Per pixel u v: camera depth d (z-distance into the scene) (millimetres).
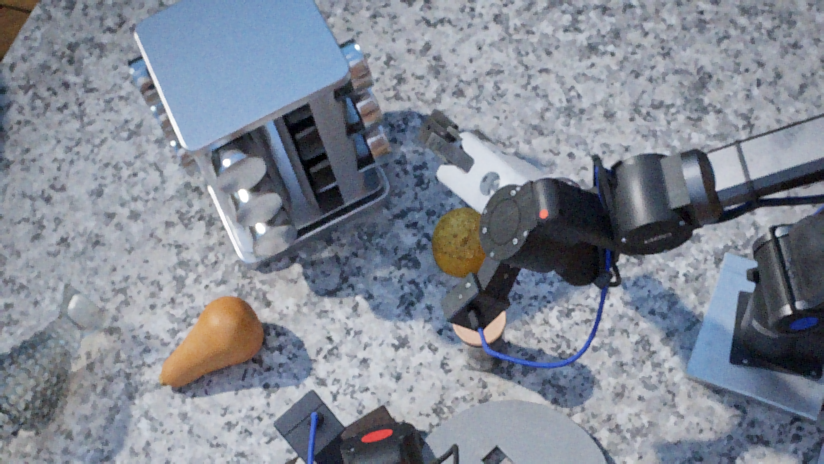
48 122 1286
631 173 827
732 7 1275
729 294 1154
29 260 1232
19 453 1164
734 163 810
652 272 1180
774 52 1253
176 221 1233
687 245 1187
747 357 1129
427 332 1175
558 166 1224
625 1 1285
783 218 1191
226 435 1155
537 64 1265
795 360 1125
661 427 1131
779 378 1124
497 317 979
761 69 1247
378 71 1275
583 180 1217
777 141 800
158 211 1239
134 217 1238
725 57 1254
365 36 1291
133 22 1321
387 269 1199
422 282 1192
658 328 1162
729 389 1127
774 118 1227
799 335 1066
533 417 1128
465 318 967
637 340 1159
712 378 1128
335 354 1174
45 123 1286
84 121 1282
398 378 1162
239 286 1204
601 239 853
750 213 1194
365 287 1195
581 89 1251
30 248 1236
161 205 1241
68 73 1305
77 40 1320
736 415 1130
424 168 1233
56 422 1172
